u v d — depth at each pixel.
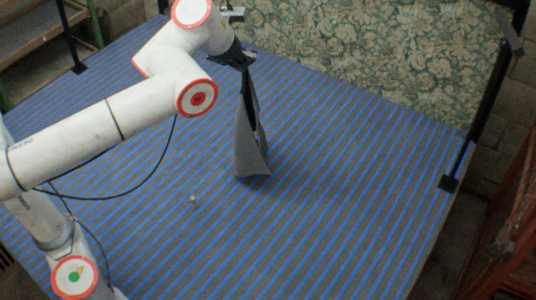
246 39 1.948
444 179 1.323
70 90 1.704
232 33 0.896
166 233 1.201
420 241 1.162
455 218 2.045
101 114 0.666
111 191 1.314
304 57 1.796
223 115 1.592
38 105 1.630
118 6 3.053
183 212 1.261
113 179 1.353
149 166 1.400
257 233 1.205
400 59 1.519
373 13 1.486
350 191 1.318
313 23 1.672
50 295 1.011
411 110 1.600
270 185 1.342
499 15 0.991
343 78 1.730
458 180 1.316
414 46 1.455
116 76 1.775
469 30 1.296
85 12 2.293
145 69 0.783
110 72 1.797
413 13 1.391
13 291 1.682
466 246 1.908
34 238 0.889
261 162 1.211
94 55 1.896
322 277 1.091
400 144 1.467
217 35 0.836
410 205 1.265
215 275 1.098
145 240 1.179
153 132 1.523
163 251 1.153
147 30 2.050
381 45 1.537
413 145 1.461
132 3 3.157
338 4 1.555
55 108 1.618
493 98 1.319
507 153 1.898
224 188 1.333
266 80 1.748
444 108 1.509
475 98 1.407
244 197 1.306
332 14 1.595
